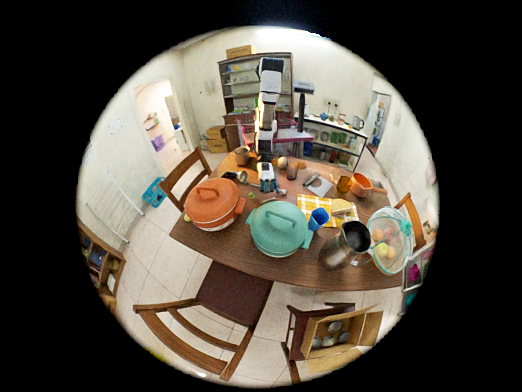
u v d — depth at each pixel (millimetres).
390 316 377
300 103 677
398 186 1342
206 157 2411
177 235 508
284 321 758
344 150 1487
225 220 454
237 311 514
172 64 767
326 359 169
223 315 521
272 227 382
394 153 1366
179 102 1565
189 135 2233
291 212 412
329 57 591
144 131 1196
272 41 607
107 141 593
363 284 308
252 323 467
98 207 688
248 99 1665
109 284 607
